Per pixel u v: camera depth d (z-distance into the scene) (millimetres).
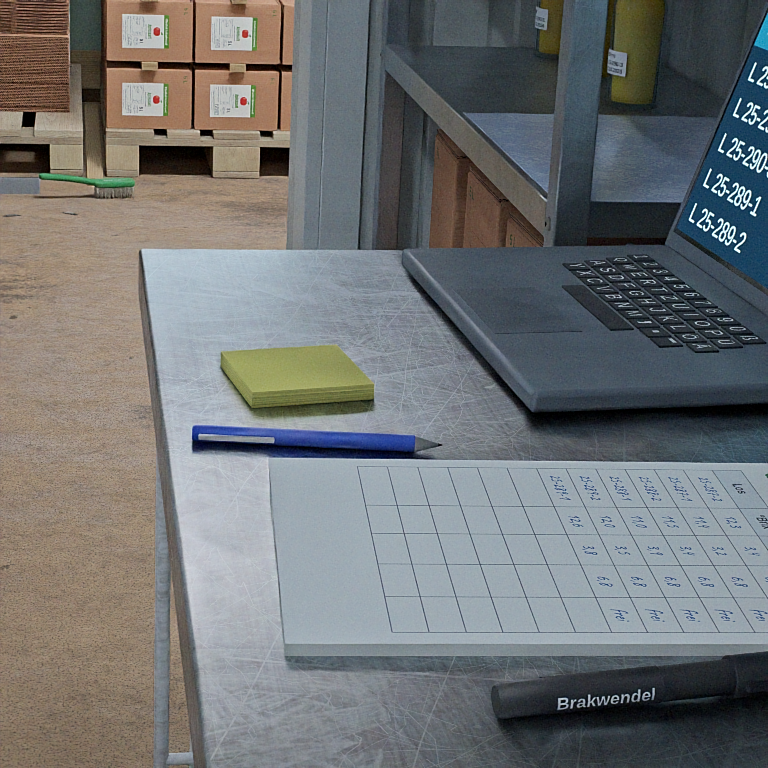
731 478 956
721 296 1248
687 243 1342
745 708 734
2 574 2828
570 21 1406
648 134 1768
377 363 1126
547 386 1049
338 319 1210
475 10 2328
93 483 3192
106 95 5425
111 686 2510
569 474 950
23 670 2541
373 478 931
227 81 5436
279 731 698
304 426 1015
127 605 2748
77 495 3138
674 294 1247
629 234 1504
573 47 1411
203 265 1319
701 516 905
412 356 1143
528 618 788
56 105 5609
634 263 1320
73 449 3340
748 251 1253
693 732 713
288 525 870
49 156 5667
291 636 761
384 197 2311
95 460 3295
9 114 5551
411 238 2420
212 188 5366
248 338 1161
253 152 5485
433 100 1946
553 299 1221
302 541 853
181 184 5395
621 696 720
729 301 1237
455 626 777
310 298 1253
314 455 974
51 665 2559
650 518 900
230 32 5387
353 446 981
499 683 715
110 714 2438
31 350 3867
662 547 867
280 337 1166
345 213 2386
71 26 6456
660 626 787
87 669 2553
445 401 1066
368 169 2379
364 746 691
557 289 1244
